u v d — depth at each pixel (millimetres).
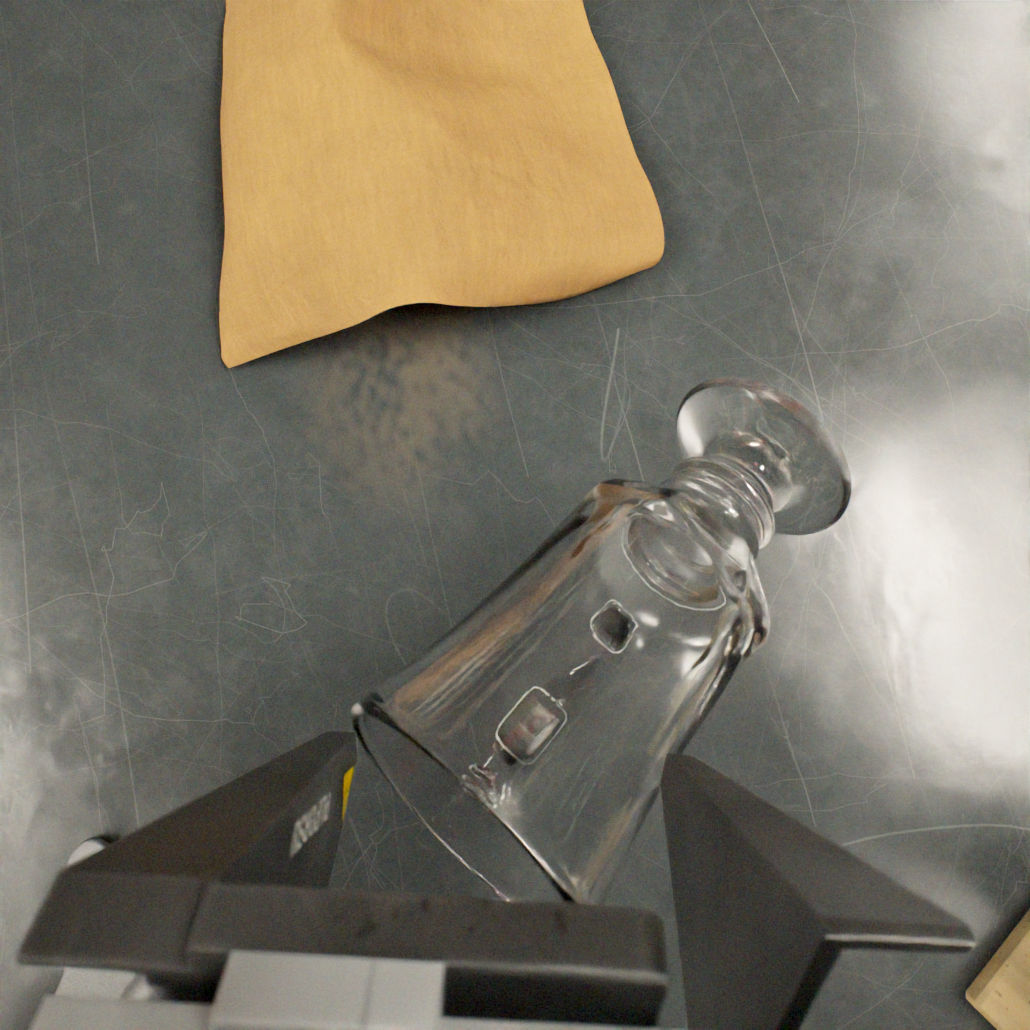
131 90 341
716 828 150
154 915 95
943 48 335
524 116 306
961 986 266
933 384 307
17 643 296
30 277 325
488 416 309
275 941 90
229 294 297
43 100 341
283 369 315
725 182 326
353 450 308
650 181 327
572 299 318
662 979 91
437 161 272
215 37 346
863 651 288
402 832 280
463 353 314
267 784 142
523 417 308
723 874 143
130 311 321
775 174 326
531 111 310
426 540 300
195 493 306
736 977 131
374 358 315
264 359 316
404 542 300
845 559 295
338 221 266
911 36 337
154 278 324
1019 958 259
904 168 325
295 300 281
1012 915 270
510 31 327
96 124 339
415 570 298
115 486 307
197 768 286
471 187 276
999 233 318
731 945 135
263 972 87
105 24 348
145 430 311
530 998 93
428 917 93
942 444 302
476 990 92
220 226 328
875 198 323
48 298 323
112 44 346
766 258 319
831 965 104
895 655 287
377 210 263
